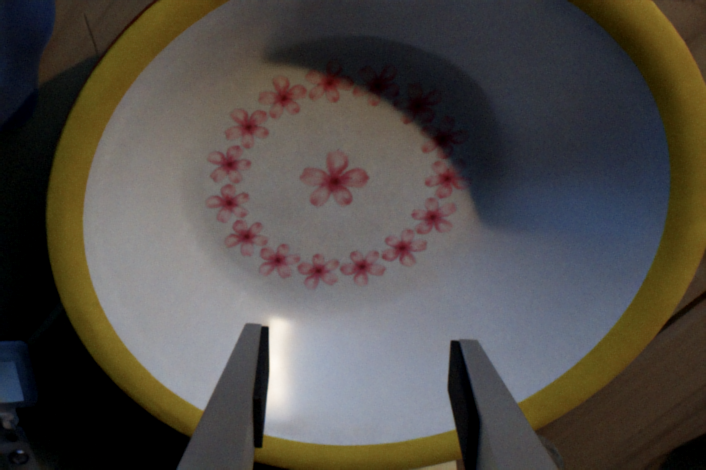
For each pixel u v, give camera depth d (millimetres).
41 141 340
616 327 293
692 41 294
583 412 363
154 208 327
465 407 189
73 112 282
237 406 192
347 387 337
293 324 349
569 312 303
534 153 303
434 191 323
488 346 321
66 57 324
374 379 336
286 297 350
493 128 309
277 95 315
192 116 318
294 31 296
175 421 331
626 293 289
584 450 371
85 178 294
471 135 312
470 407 187
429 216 328
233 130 322
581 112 280
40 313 379
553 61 273
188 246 342
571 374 303
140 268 327
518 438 172
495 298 322
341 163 323
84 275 310
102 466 409
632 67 257
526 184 310
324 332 347
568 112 284
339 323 347
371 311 345
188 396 330
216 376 336
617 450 369
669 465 369
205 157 328
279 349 344
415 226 330
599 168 286
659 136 265
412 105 310
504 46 280
